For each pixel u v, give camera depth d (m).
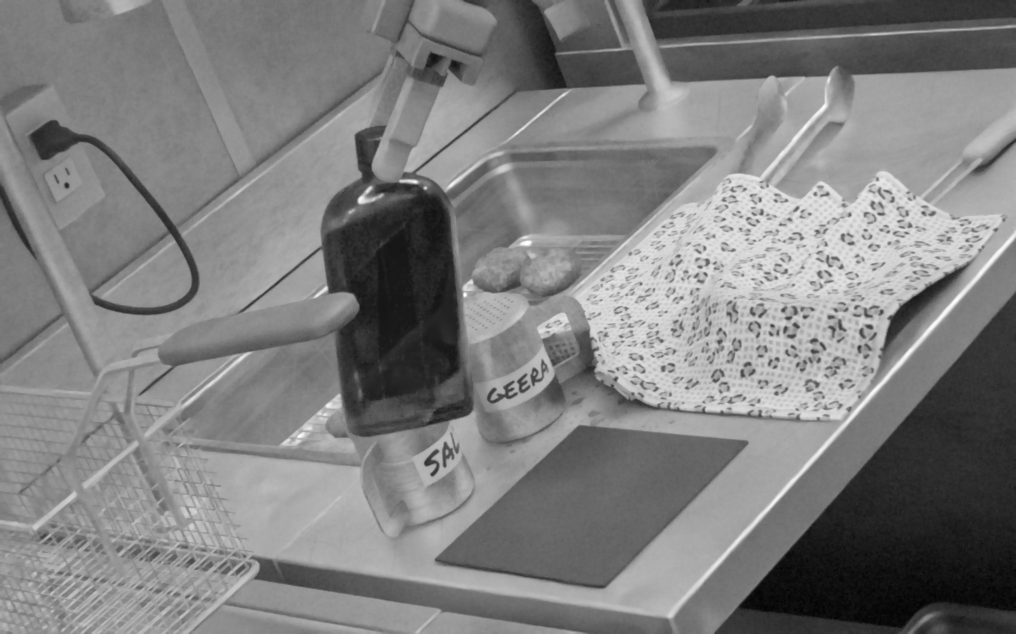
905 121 2.128
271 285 2.339
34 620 1.962
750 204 2.041
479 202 2.419
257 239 2.325
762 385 1.786
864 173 2.063
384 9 1.616
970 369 2.488
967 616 2.437
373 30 1.620
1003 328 2.428
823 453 1.687
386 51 2.475
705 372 1.831
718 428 1.768
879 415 1.733
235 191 2.309
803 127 2.124
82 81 2.205
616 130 2.366
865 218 1.900
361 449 1.792
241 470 2.005
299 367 2.254
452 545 1.756
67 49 2.192
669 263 2.001
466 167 2.421
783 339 1.786
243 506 1.945
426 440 1.782
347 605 1.741
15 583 1.975
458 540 1.759
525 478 1.804
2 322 2.148
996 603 2.652
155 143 2.267
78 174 2.140
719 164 2.197
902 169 2.042
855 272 1.866
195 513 1.954
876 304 1.766
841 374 1.755
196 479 2.022
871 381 1.739
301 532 1.869
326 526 1.861
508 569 1.696
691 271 1.980
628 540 1.669
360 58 2.450
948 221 1.913
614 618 1.612
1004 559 2.607
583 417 1.862
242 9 2.338
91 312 1.892
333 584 1.812
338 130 2.396
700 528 1.654
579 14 1.639
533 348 1.853
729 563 1.615
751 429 1.748
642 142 2.306
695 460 1.733
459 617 1.669
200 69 2.300
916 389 1.766
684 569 1.615
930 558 2.681
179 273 2.259
